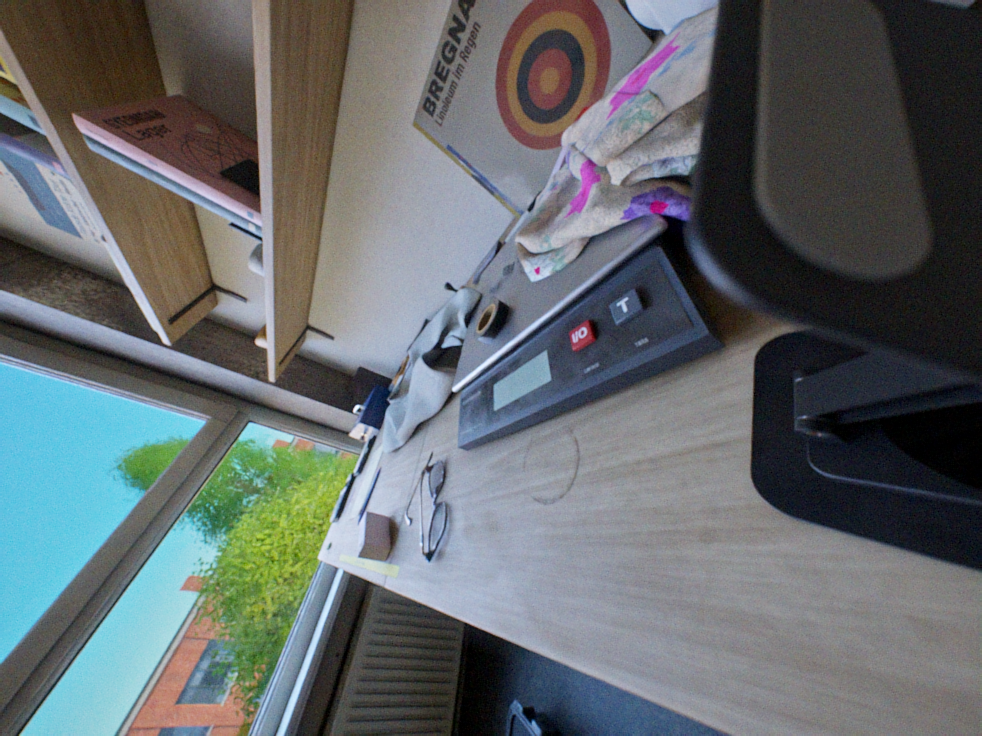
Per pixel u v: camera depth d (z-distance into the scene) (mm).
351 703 1028
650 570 133
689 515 130
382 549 433
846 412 89
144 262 767
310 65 454
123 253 701
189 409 1307
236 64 570
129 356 1241
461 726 1216
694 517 128
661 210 173
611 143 182
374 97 580
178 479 1179
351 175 706
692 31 170
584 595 154
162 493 1137
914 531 80
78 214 918
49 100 465
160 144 526
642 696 117
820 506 96
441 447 443
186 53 567
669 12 250
